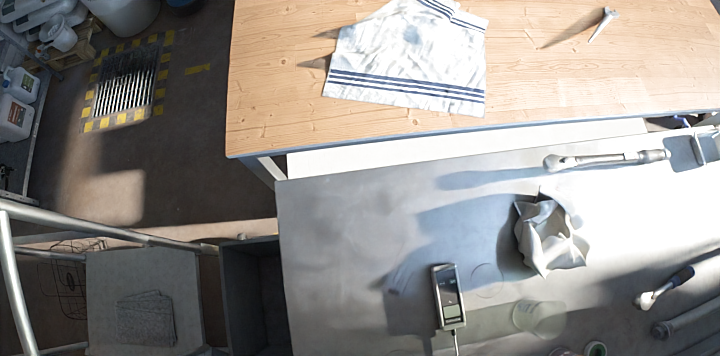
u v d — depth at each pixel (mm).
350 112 766
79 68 1878
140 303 964
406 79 790
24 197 1477
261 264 1487
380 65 799
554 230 664
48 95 1822
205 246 1084
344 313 625
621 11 888
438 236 668
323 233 671
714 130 713
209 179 1639
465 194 693
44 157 1683
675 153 723
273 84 789
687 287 620
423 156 1422
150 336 931
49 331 1376
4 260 348
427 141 1441
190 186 1628
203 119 1738
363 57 790
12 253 361
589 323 608
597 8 885
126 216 1579
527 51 823
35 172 1653
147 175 1645
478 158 716
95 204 1596
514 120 762
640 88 799
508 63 809
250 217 1584
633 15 886
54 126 1747
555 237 612
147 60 2049
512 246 661
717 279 621
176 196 1612
